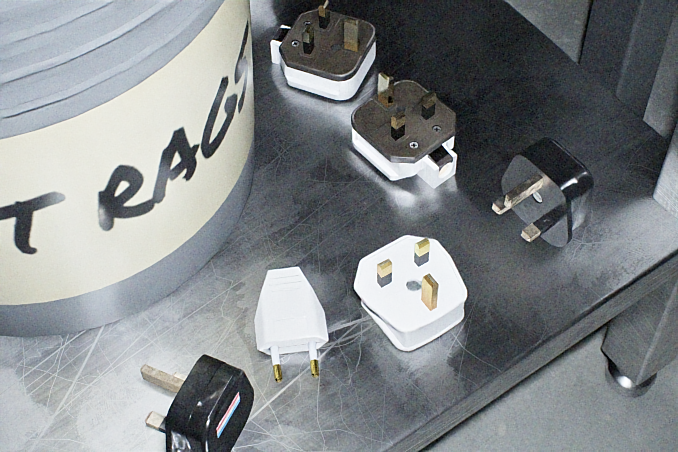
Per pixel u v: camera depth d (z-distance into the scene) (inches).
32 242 19.35
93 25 15.98
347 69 25.14
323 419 21.20
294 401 21.43
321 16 25.58
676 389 30.12
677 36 37.68
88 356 22.08
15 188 18.00
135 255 20.91
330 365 21.86
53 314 21.51
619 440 29.30
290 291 22.23
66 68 16.31
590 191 22.35
